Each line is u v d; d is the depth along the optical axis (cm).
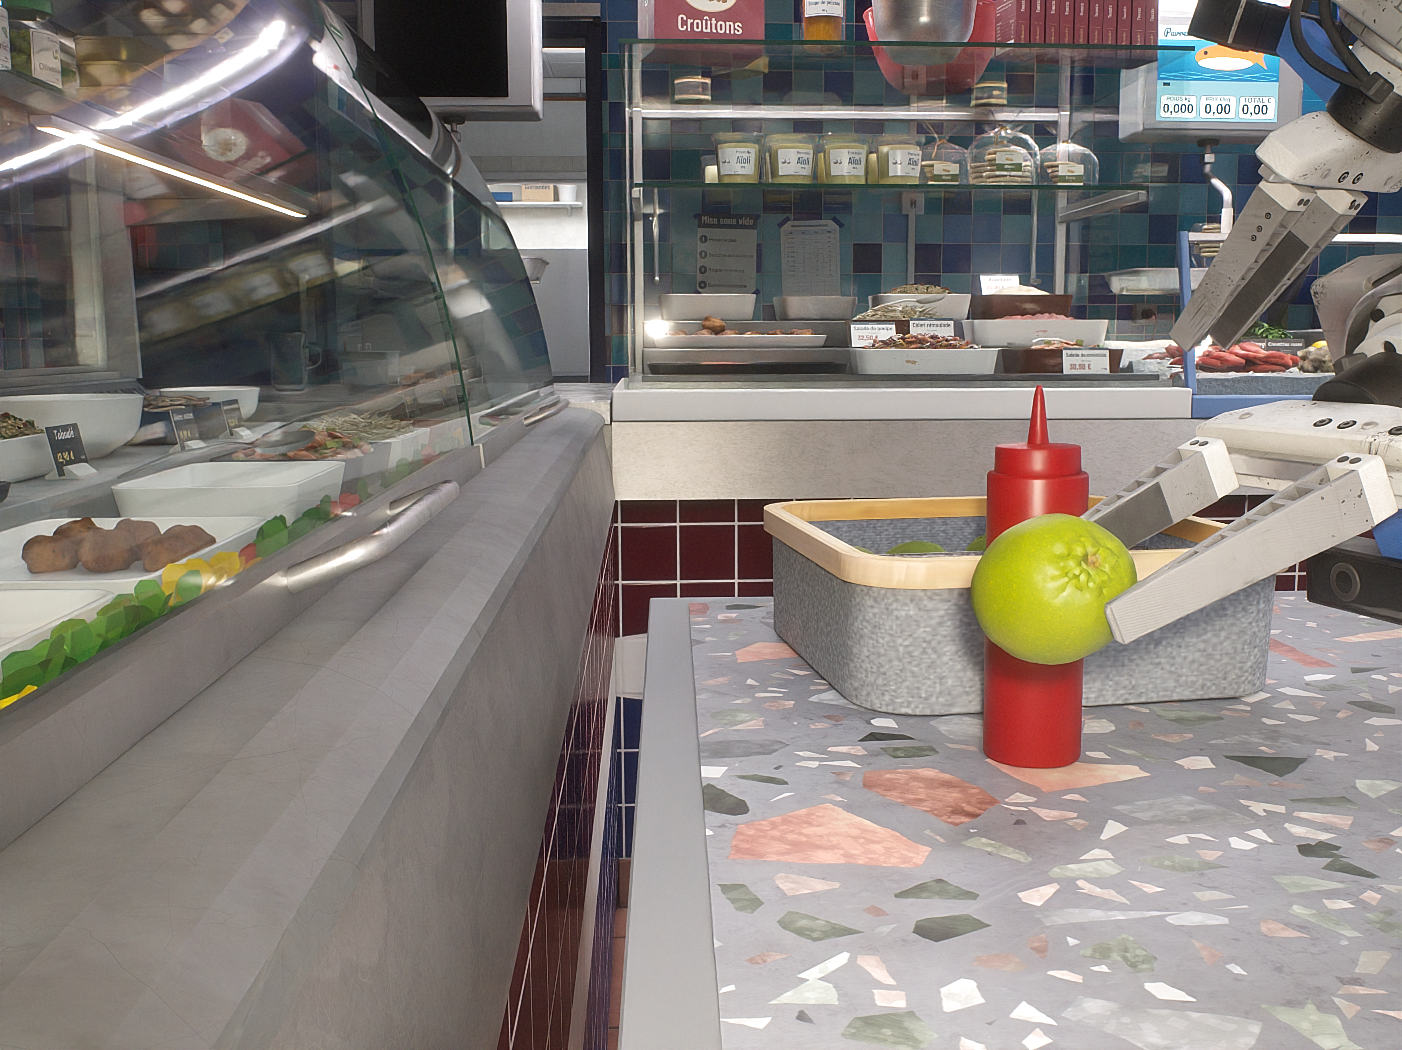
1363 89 68.9
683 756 76.2
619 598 229.0
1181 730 79.9
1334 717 82.4
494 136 870.8
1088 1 232.9
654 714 84.8
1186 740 77.9
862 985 48.5
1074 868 59.2
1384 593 59.0
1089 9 232.7
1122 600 48.8
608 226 468.6
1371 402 54.1
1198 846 61.6
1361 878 57.8
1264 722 81.4
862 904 55.5
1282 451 55.9
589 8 451.9
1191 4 281.5
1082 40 232.9
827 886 57.4
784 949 51.5
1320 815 65.5
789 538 97.4
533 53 272.2
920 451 226.5
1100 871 58.8
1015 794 68.9
